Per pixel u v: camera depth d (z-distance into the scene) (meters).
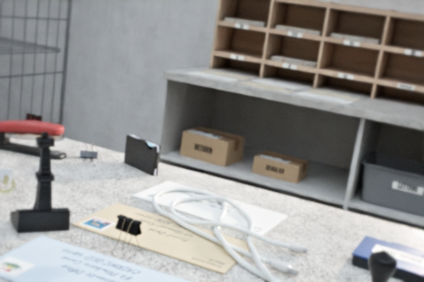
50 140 0.730
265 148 3.208
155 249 0.741
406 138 2.904
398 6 2.836
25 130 1.059
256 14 3.101
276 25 2.872
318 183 2.714
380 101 2.659
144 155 1.057
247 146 3.237
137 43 3.438
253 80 2.751
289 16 3.033
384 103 2.610
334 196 2.550
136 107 3.511
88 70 3.604
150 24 3.384
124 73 3.506
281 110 3.137
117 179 1.001
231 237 0.813
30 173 0.970
